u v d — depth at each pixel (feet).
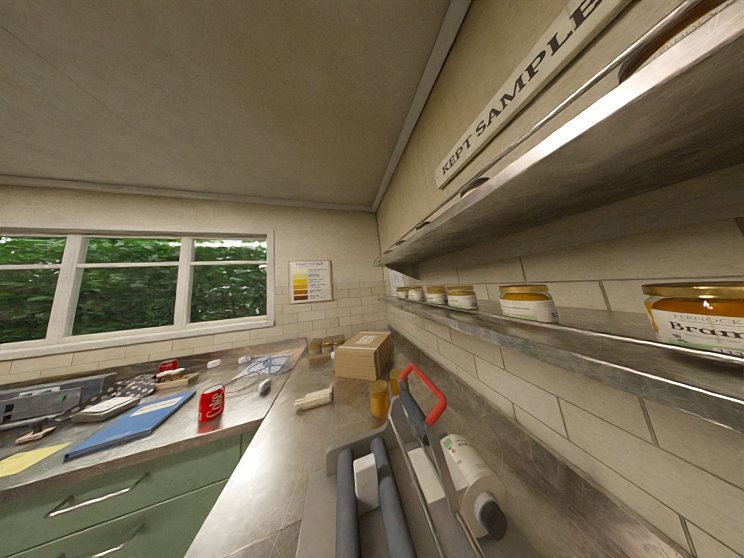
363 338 2.910
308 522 0.826
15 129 2.131
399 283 3.433
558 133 0.381
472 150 1.369
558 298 0.940
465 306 0.942
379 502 0.870
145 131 2.272
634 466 0.729
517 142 0.475
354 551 0.659
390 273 3.993
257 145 2.610
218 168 3.023
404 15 1.445
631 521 0.716
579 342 0.438
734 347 0.282
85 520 1.298
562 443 0.973
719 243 0.533
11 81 1.683
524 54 1.023
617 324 0.556
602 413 0.809
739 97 0.290
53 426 1.795
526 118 1.039
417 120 2.308
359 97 2.048
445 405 0.715
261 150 2.707
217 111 2.090
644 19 0.636
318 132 2.467
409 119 2.244
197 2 1.309
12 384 2.484
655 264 0.644
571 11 0.772
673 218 0.598
